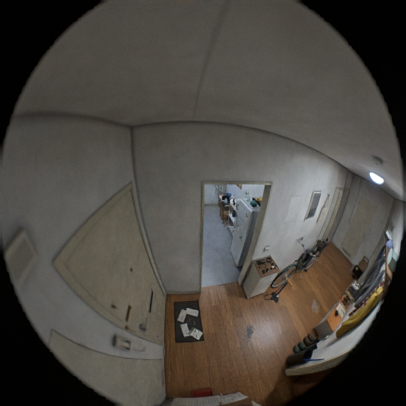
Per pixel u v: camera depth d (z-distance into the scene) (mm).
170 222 1310
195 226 1368
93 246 438
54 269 146
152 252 1457
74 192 331
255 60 149
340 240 2094
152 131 943
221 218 4484
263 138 1073
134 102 394
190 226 1360
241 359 748
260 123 785
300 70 111
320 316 808
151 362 472
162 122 925
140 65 164
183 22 61
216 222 4257
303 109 300
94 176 483
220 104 515
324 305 957
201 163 1113
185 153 1061
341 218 2173
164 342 1038
